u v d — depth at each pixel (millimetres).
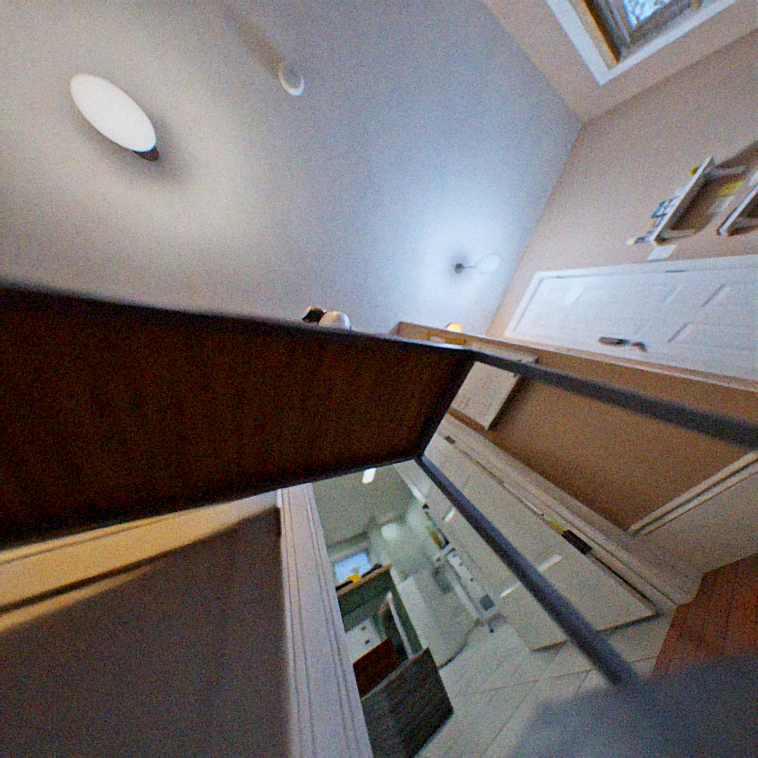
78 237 1165
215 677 195
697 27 1331
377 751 1171
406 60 1328
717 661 101
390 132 1478
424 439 472
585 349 2118
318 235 1619
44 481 220
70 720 169
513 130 1804
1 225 1050
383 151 1517
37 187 1037
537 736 136
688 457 751
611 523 879
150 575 257
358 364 310
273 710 180
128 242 1248
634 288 1822
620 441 898
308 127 1305
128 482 258
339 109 1319
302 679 433
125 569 260
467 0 1302
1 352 161
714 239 1478
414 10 1236
